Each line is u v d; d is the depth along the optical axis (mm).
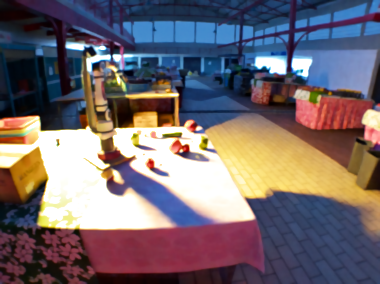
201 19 26759
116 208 880
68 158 1326
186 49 28192
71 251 766
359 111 4549
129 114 4932
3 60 4085
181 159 1358
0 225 691
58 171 1152
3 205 800
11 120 1592
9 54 4302
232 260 906
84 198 928
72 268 807
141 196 973
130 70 7017
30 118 1628
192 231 804
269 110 6482
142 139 1693
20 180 821
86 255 779
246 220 822
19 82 6464
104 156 1264
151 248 816
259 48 27051
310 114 4627
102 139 1257
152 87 3991
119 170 1204
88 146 1532
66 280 837
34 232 717
